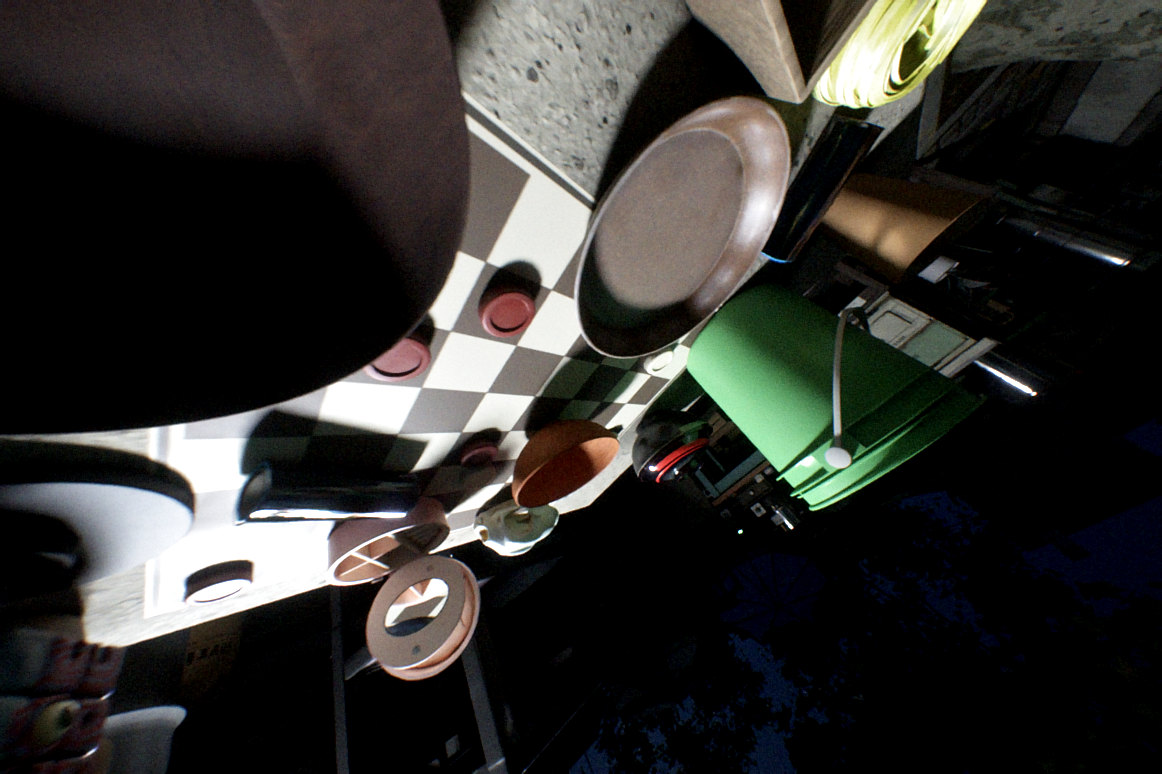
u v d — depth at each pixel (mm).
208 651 1325
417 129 99
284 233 123
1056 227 1876
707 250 259
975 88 1636
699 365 372
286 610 1830
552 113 143
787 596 4579
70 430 94
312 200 120
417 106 94
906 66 185
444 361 210
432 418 242
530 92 134
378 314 128
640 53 144
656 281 254
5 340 91
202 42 88
